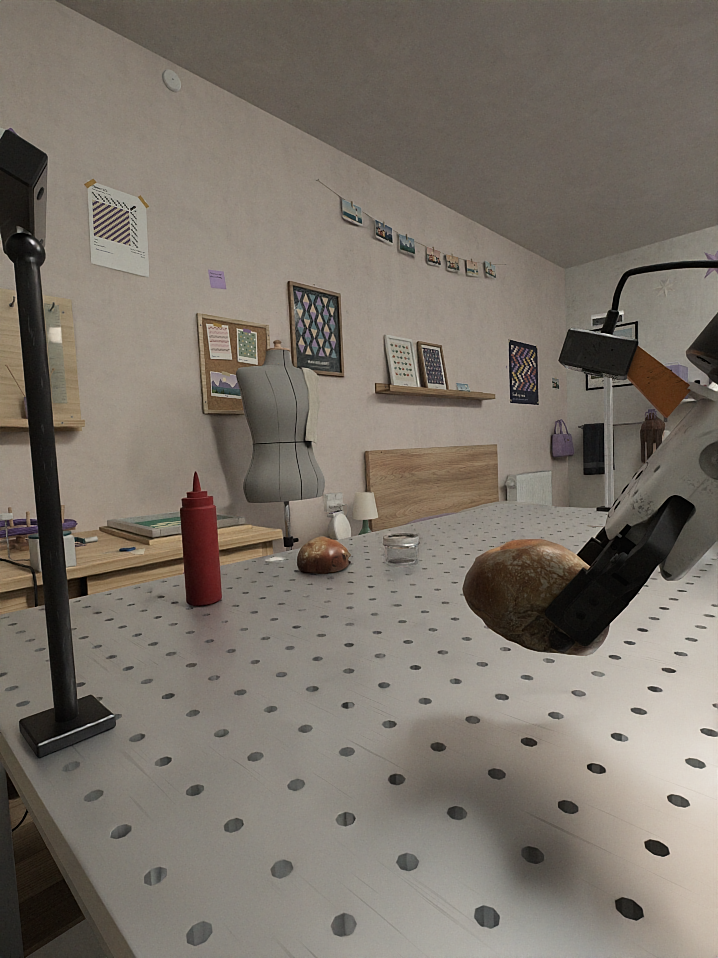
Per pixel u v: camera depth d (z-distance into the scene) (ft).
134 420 6.345
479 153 9.021
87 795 1.159
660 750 1.221
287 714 1.469
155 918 0.837
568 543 3.699
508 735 1.313
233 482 7.361
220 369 7.151
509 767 1.183
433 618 2.228
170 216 6.633
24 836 4.393
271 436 6.403
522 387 13.562
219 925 0.819
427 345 10.514
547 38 6.511
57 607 1.390
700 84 7.502
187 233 6.803
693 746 1.230
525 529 4.371
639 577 0.899
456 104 7.694
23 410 5.443
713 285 12.775
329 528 8.160
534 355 14.028
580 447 15.445
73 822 1.069
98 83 5.989
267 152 7.689
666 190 10.707
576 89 7.486
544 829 0.990
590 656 1.765
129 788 1.171
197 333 6.920
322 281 8.509
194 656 1.928
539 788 1.107
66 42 5.744
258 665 1.819
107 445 6.123
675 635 1.915
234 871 0.924
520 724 1.361
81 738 1.375
